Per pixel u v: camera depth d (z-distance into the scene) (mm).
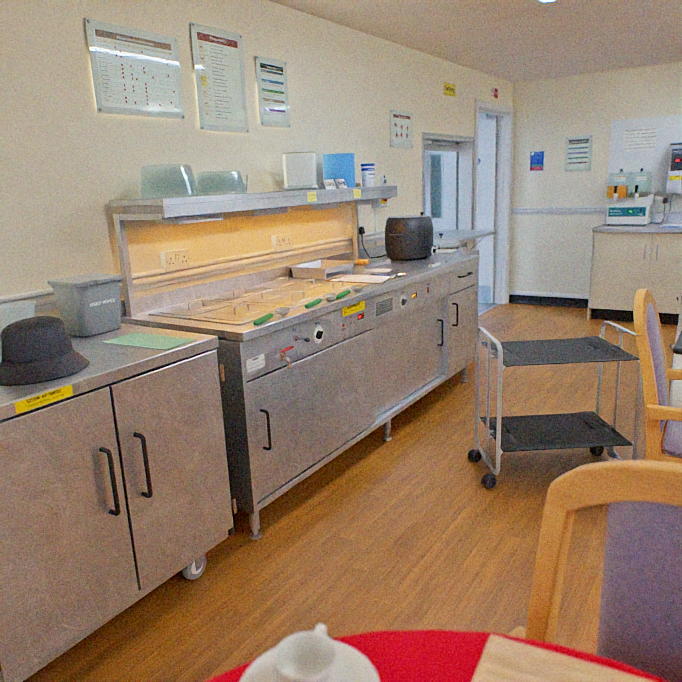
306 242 3742
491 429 3040
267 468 2503
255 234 3347
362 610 2101
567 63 5495
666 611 902
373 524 2625
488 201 6795
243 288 3235
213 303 2794
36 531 1634
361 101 4093
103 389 1764
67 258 2432
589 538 2457
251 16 3150
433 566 2323
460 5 3495
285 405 2562
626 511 958
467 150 5772
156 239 2789
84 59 2405
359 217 4221
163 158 2775
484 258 6971
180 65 2801
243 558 2425
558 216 6576
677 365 2725
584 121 6225
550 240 6679
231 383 2348
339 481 3017
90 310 2180
